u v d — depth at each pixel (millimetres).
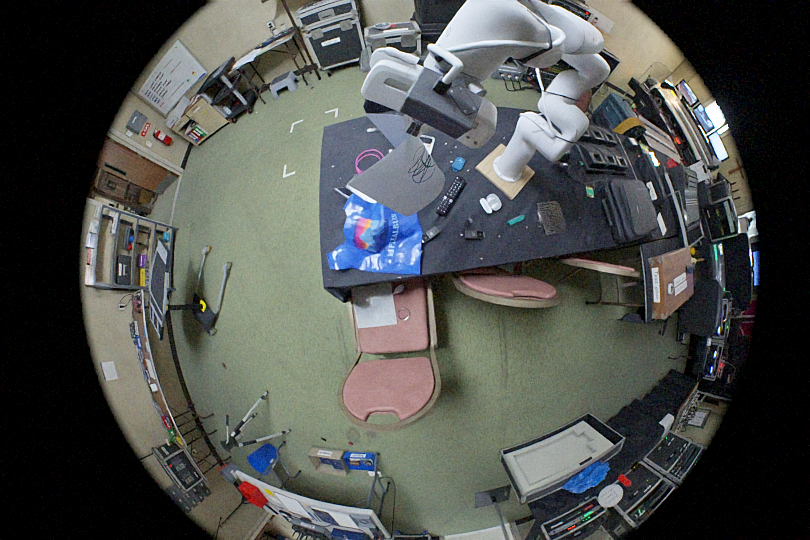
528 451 1269
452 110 154
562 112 374
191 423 1148
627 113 707
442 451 1358
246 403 1399
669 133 869
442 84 133
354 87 1671
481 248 753
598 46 122
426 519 1239
